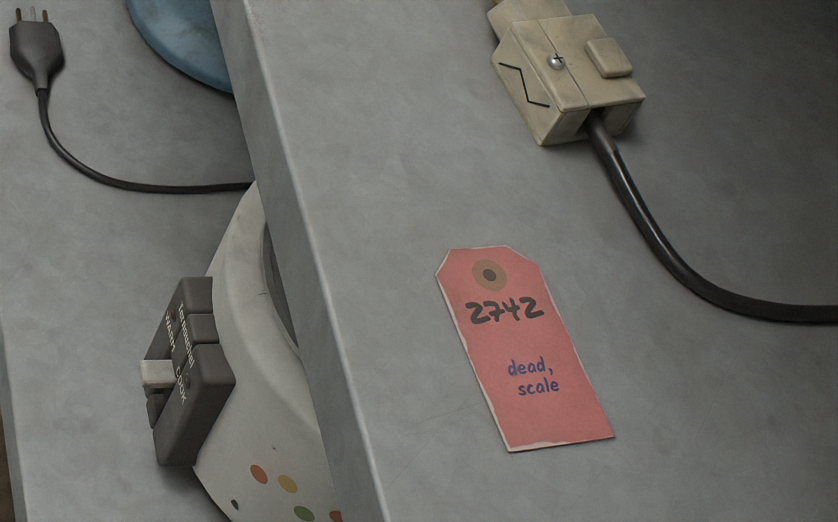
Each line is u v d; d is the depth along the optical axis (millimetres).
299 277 545
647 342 539
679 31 648
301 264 543
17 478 941
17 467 942
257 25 596
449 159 574
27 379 973
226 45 621
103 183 1082
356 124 575
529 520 484
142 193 1084
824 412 536
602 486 498
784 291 568
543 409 511
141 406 978
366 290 528
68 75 1137
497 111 595
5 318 998
